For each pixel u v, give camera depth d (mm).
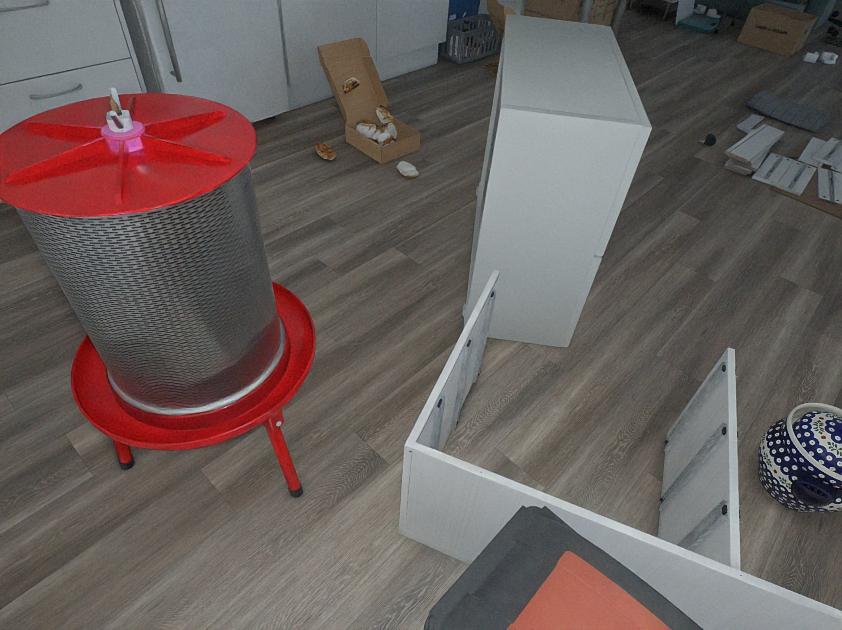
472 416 1513
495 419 1511
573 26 1702
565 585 738
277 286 1317
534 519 841
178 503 1270
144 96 945
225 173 784
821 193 2569
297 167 2412
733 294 1996
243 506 1277
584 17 3363
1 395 1445
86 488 1279
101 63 2016
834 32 4628
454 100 3075
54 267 815
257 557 1196
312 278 1881
